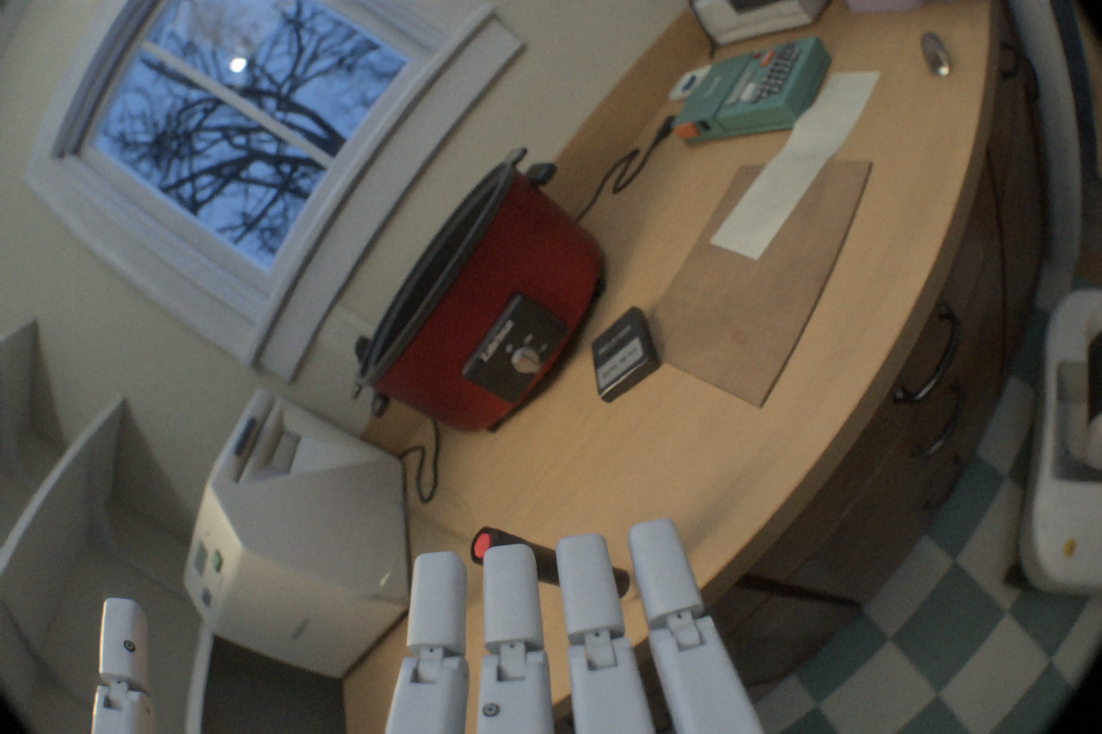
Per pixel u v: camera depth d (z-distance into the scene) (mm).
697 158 509
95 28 298
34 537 249
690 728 55
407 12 544
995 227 288
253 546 378
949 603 495
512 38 595
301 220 689
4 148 269
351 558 474
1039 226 420
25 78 233
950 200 196
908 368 284
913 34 255
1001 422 576
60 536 351
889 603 630
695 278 394
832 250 275
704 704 59
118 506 650
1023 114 268
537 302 465
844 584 454
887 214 245
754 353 296
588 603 91
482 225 424
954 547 560
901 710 420
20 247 388
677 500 289
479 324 447
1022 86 252
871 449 307
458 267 419
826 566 383
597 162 710
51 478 329
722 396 306
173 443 675
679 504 286
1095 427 156
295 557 411
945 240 198
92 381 565
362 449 698
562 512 378
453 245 637
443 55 567
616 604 91
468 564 445
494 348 452
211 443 704
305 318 672
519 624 89
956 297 284
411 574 532
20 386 431
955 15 195
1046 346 340
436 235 639
